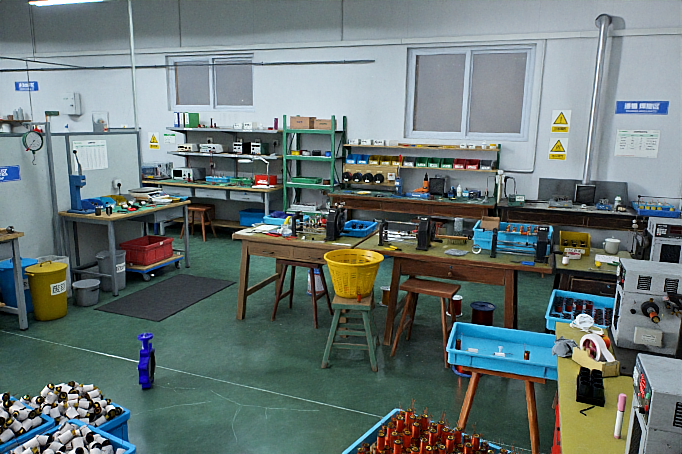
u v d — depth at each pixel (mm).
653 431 1125
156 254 5499
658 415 1113
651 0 5390
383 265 6100
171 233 7585
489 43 6028
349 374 3464
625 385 1810
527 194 6181
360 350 3829
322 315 4502
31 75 8674
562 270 3378
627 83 5603
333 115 6416
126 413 2586
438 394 3229
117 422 2541
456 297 4542
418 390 3273
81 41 8166
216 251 6605
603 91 5699
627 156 5726
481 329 2764
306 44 6793
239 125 6960
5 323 4207
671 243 3180
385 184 6514
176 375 3408
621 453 1434
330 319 4415
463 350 2620
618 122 5702
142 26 7705
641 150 5667
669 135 5552
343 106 6807
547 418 2987
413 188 6670
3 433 2115
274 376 3418
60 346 3806
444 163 6416
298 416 2962
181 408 3022
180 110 7806
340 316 3864
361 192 6470
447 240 4168
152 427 2832
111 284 4997
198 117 7499
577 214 5368
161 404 3061
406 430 1767
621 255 3745
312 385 3311
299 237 4180
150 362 3314
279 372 3474
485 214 5737
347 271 3475
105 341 3904
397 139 6628
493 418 2977
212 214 7708
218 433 2789
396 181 6136
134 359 3623
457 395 3221
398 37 6389
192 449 2650
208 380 3351
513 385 3357
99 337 3973
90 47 8124
